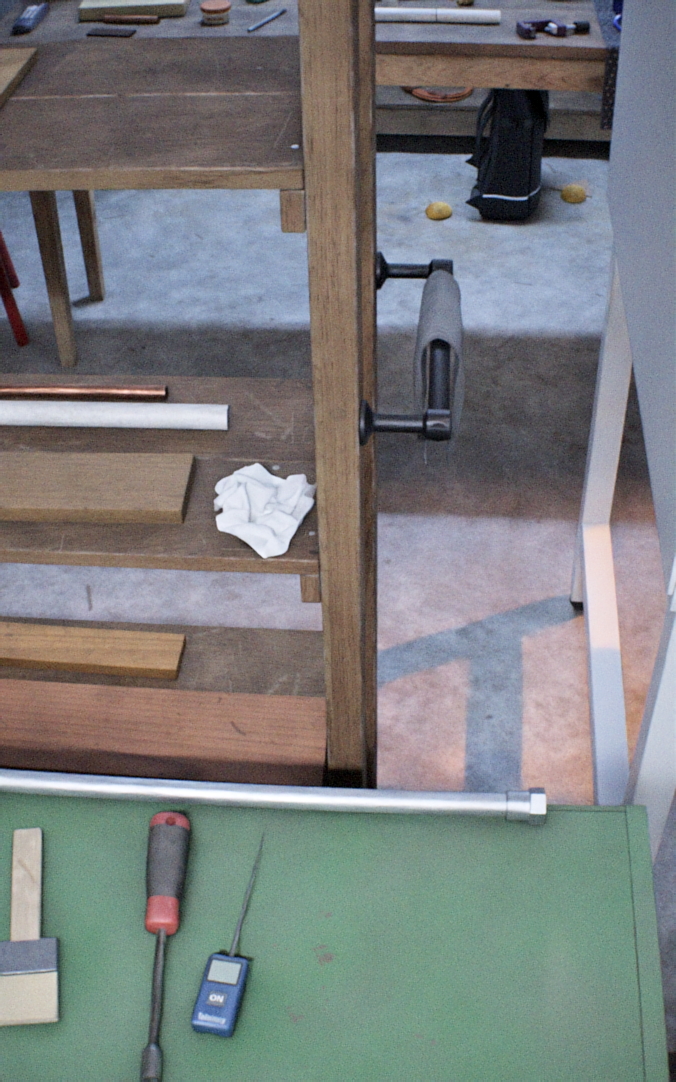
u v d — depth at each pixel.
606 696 2.024
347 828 1.040
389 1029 0.901
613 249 1.998
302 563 1.213
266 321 3.294
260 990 0.928
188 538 1.238
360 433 1.105
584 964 0.936
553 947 0.949
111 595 2.545
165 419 1.357
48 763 1.511
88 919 0.976
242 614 2.499
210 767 1.505
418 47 2.505
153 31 2.583
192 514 1.264
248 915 0.978
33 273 3.523
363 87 1.140
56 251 2.940
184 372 3.128
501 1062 0.877
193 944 0.959
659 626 2.447
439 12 2.566
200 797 1.046
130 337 3.255
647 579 2.546
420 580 2.560
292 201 0.967
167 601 2.530
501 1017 0.905
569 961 0.939
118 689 1.600
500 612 2.487
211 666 1.653
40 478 1.282
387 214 3.727
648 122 1.522
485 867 1.007
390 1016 0.909
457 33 2.528
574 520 2.686
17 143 1.002
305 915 0.978
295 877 1.005
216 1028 0.888
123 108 1.047
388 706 2.315
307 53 0.885
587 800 2.142
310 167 0.945
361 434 1.105
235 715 1.565
